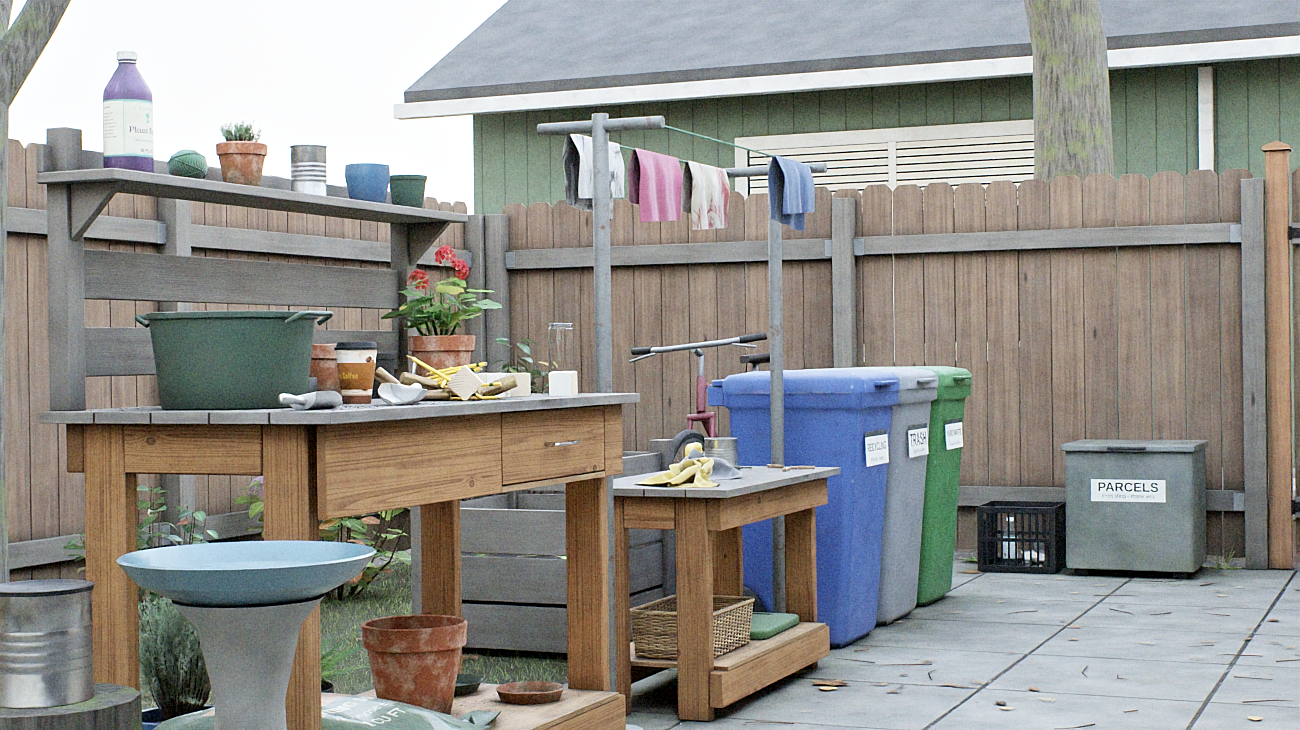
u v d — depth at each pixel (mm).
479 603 5906
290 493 3090
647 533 6111
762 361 7790
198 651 3884
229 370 3200
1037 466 8358
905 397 6321
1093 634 6170
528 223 9356
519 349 9383
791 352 8813
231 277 3740
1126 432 8203
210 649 2658
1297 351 7916
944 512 6982
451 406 3385
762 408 5965
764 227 8861
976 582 7592
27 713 2795
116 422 3192
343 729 3286
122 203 6947
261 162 3635
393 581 7870
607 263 4647
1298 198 7909
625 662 4874
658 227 9077
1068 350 8298
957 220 8493
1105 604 6895
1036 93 9381
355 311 8419
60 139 3268
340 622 6668
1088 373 8264
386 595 7328
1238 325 8010
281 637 2666
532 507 6449
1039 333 8350
